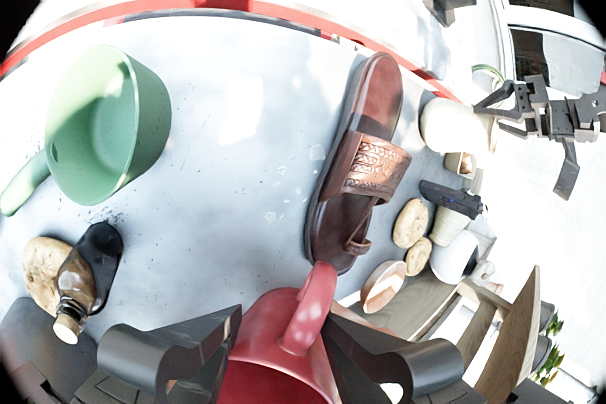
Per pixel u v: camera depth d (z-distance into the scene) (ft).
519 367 0.384
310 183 0.683
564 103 0.265
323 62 0.537
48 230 0.244
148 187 0.415
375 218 0.959
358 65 0.604
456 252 1.304
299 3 0.423
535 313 0.592
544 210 1.985
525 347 0.453
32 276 0.166
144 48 0.273
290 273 0.784
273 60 0.463
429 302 1.412
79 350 0.268
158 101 0.248
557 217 1.747
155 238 0.464
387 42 0.645
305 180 0.668
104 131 0.291
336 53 0.545
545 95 0.274
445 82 0.958
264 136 0.541
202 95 0.410
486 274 1.145
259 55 0.437
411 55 0.727
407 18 0.629
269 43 0.434
